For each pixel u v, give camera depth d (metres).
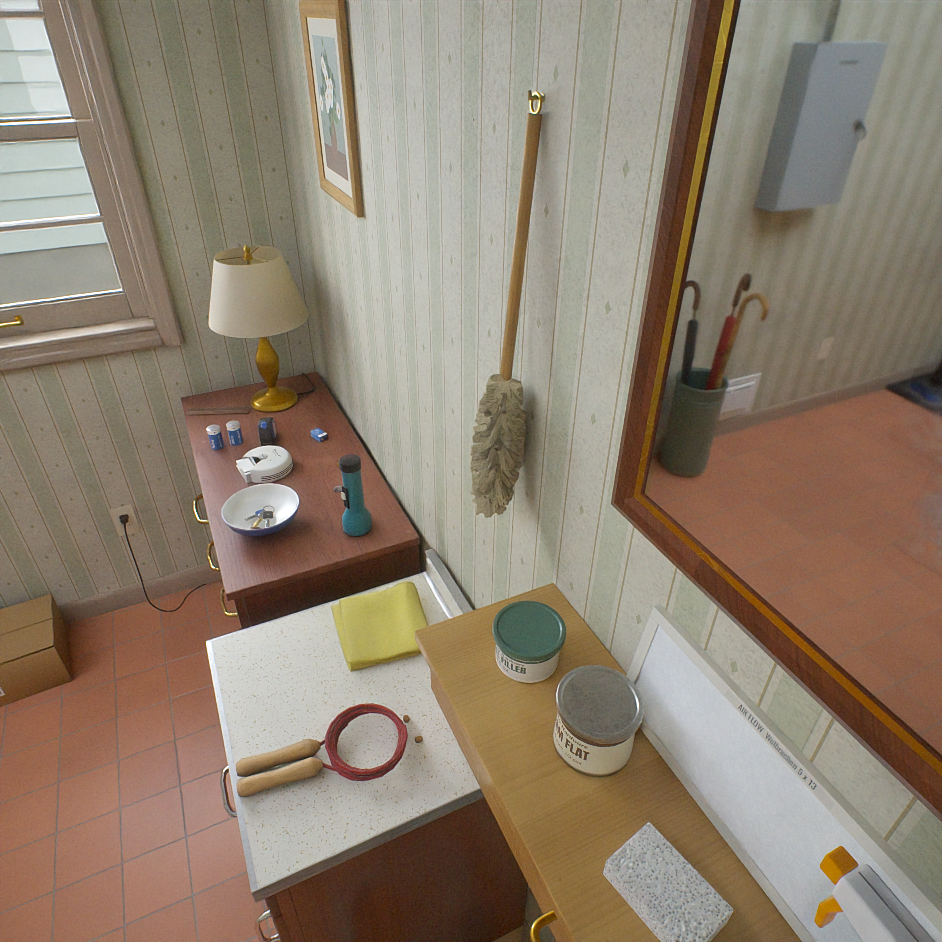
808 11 0.399
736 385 0.523
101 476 2.099
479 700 0.776
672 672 0.691
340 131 1.316
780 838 0.587
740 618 0.571
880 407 0.417
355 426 1.891
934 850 0.470
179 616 2.340
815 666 0.511
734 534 0.565
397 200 1.144
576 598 0.886
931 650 0.425
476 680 0.799
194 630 2.288
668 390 0.599
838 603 0.483
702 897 0.582
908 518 0.418
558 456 0.837
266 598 1.401
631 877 0.595
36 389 1.886
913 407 0.398
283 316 1.751
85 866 1.660
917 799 0.473
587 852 0.637
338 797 1.026
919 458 0.402
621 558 0.758
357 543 1.464
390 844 1.035
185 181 1.777
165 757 1.901
